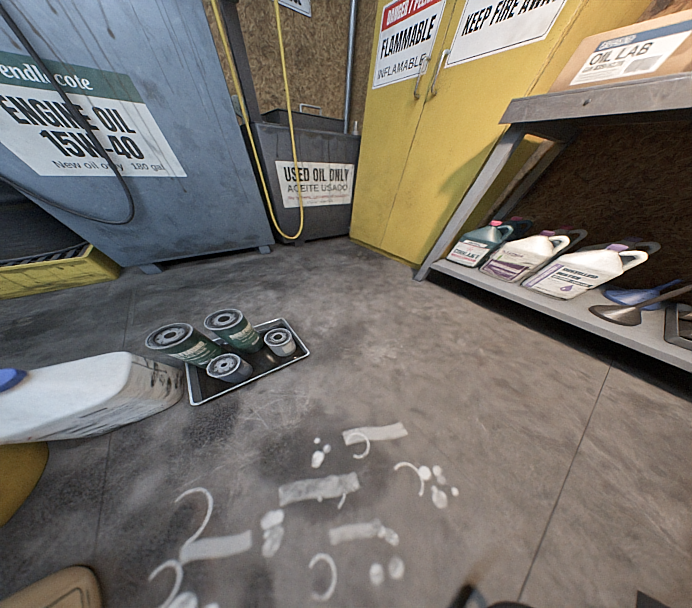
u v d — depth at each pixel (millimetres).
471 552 355
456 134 769
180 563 333
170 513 379
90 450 454
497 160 627
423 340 785
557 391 624
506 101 627
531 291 820
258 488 413
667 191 693
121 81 615
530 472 453
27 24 491
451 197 903
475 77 652
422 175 953
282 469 440
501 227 821
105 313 842
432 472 446
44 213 898
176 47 618
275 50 1084
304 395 581
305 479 428
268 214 1407
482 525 383
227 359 548
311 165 1138
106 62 579
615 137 716
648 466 472
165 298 947
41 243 894
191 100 714
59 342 706
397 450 478
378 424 524
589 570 344
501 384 637
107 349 689
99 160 711
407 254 1295
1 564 326
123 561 333
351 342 761
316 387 603
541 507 406
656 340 602
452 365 691
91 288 991
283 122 993
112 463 437
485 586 327
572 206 881
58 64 546
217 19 641
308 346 736
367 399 579
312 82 1262
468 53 636
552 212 940
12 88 540
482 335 822
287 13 1011
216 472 431
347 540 361
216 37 959
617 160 737
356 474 438
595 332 658
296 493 409
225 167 915
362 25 1141
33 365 627
